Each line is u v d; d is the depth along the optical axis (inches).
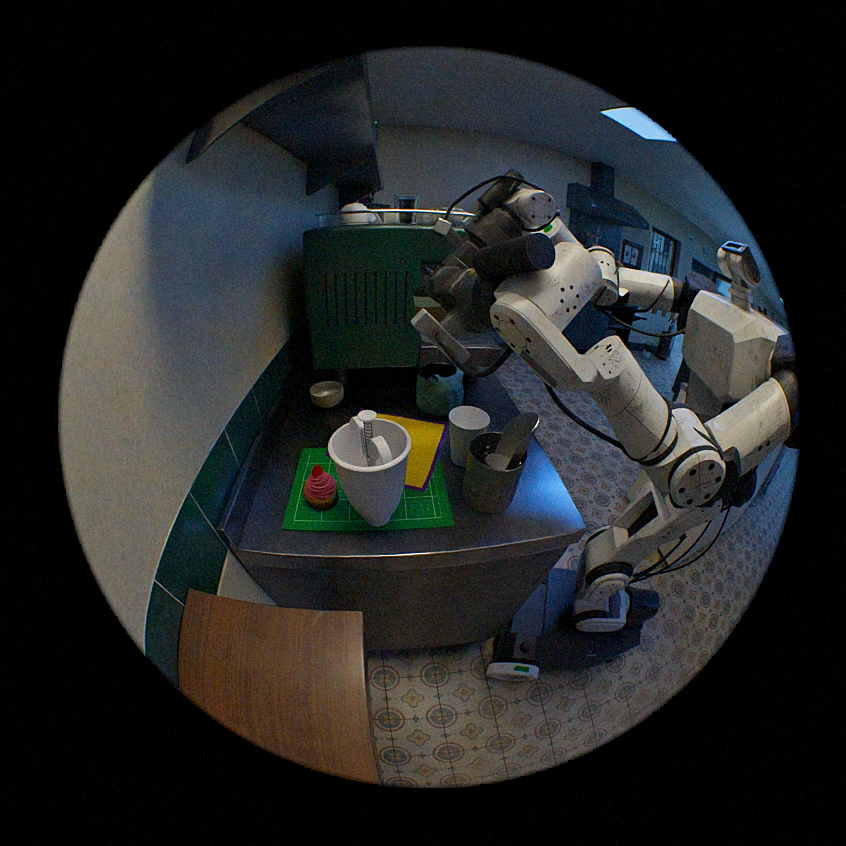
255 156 14.50
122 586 5.17
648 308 21.40
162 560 8.82
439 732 25.37
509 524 19.69
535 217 16.36
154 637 5.59
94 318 4.93
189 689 4.99
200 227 11.41
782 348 6.16
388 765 18.59
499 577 21.29
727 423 8.98
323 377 36.41
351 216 24.74
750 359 9.51
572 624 35.50
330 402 29.44
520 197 16.00
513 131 88.27
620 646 30.22
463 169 107.37
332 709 7.17
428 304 20.81
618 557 24.35
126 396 7.88
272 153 17.19
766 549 36.95
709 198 59.28
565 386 10.36
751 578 32.53
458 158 103.70
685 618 34.57
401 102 65.81
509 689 31.68
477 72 38.46
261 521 18.29
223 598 10.44
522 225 17.92
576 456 80.22
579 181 110.45
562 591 40.82
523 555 19.63
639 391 9.80
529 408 100.67
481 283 11.98
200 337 14.07
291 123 12.86
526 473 24.01
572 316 10.05
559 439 86.70
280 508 19.51
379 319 29.26
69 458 3.72
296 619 10.56
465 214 24.74
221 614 9.68
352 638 10.25
